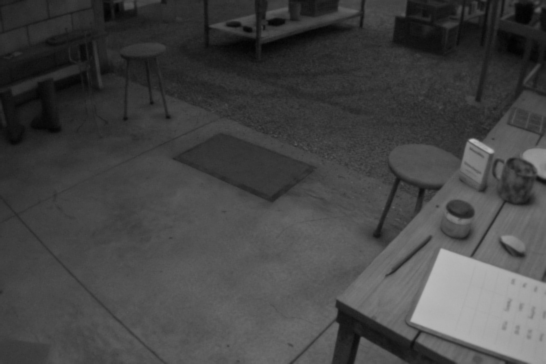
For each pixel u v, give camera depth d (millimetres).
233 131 2940
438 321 713
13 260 1875
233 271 1881
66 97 3443
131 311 1678
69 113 3184
